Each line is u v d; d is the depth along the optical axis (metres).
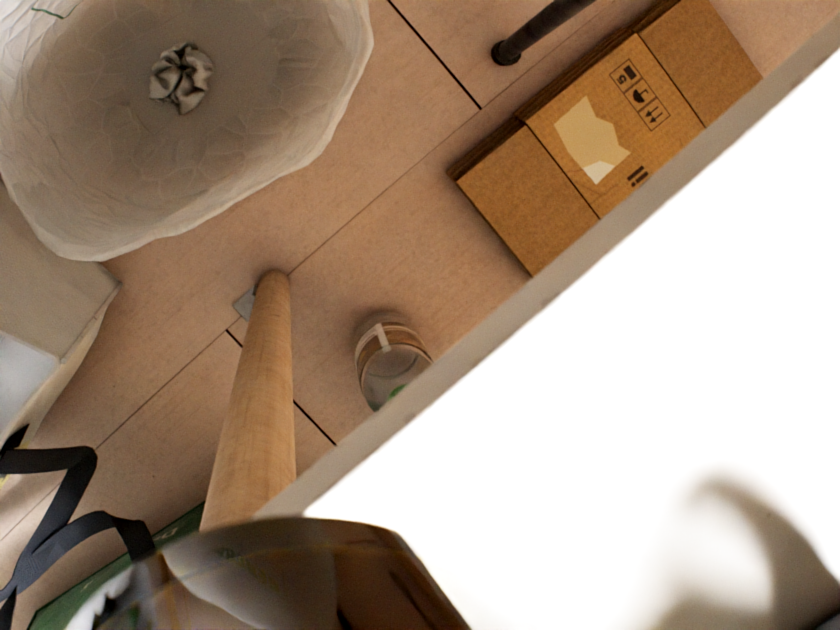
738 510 0.199
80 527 0.800
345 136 0.876
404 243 0.906
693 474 0.195
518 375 0.184
